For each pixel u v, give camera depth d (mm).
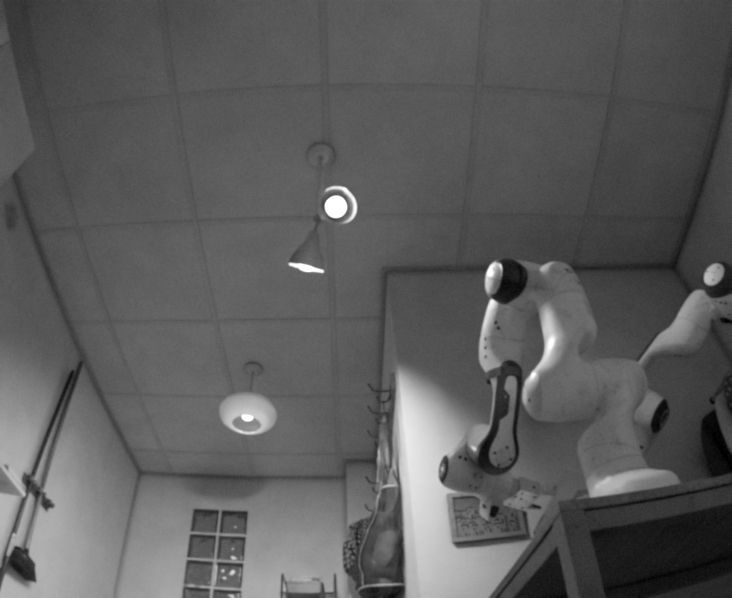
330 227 2494
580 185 2354
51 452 2495
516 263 1193
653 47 1912
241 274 2657
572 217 2461
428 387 2104
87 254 2560
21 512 2104
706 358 2139
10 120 1489
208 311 2804
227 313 2814
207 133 2193
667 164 2265
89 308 2785
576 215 2455
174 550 3332
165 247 2549
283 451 3590
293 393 3210
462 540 1595
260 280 2682
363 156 2276
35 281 2497
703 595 1018
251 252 2577
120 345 2959
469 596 1457
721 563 824
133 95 2065
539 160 2280
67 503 2637
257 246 2556
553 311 1062
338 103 2125
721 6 1746
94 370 3096
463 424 1963
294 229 2501
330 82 2068
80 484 2830
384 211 2447
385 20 1908
